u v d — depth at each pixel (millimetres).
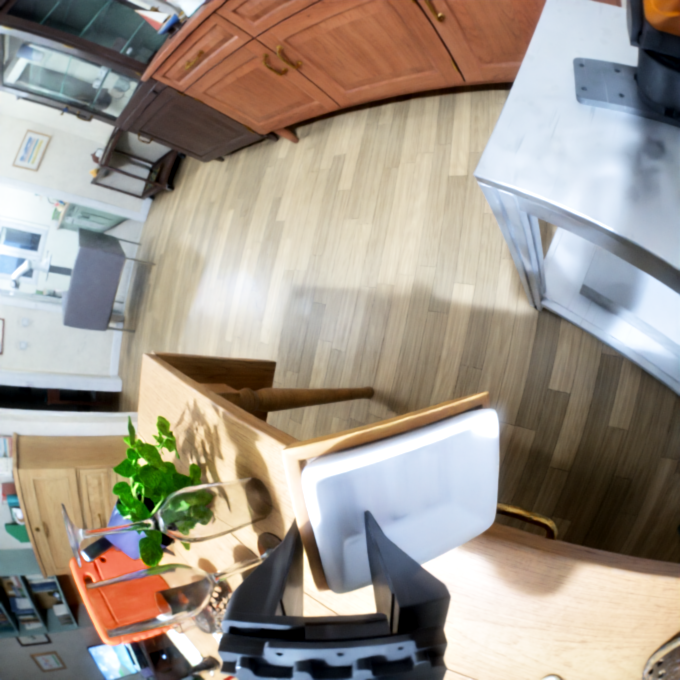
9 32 333
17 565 963
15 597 893
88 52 665
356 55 759
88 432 1696
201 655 423
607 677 82
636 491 560
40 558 1000
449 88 1026
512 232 374
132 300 2743
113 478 1498
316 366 1276
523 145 236
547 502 723
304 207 1417
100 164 1823
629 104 157
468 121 977
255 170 1706
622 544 540
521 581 166
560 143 213
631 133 168
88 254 1937
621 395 644
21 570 951
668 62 87
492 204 311
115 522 311
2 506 1080
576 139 203
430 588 95
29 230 3605
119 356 2873
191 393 434
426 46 655
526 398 816
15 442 1149
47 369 2241
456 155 1003
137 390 2451
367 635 75
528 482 771
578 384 728
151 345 2302
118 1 624
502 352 875
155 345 2248
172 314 2101
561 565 151
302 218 1415
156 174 2547
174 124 1381
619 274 499
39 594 1125
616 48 156
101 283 2122
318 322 1293
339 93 982
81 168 2138
